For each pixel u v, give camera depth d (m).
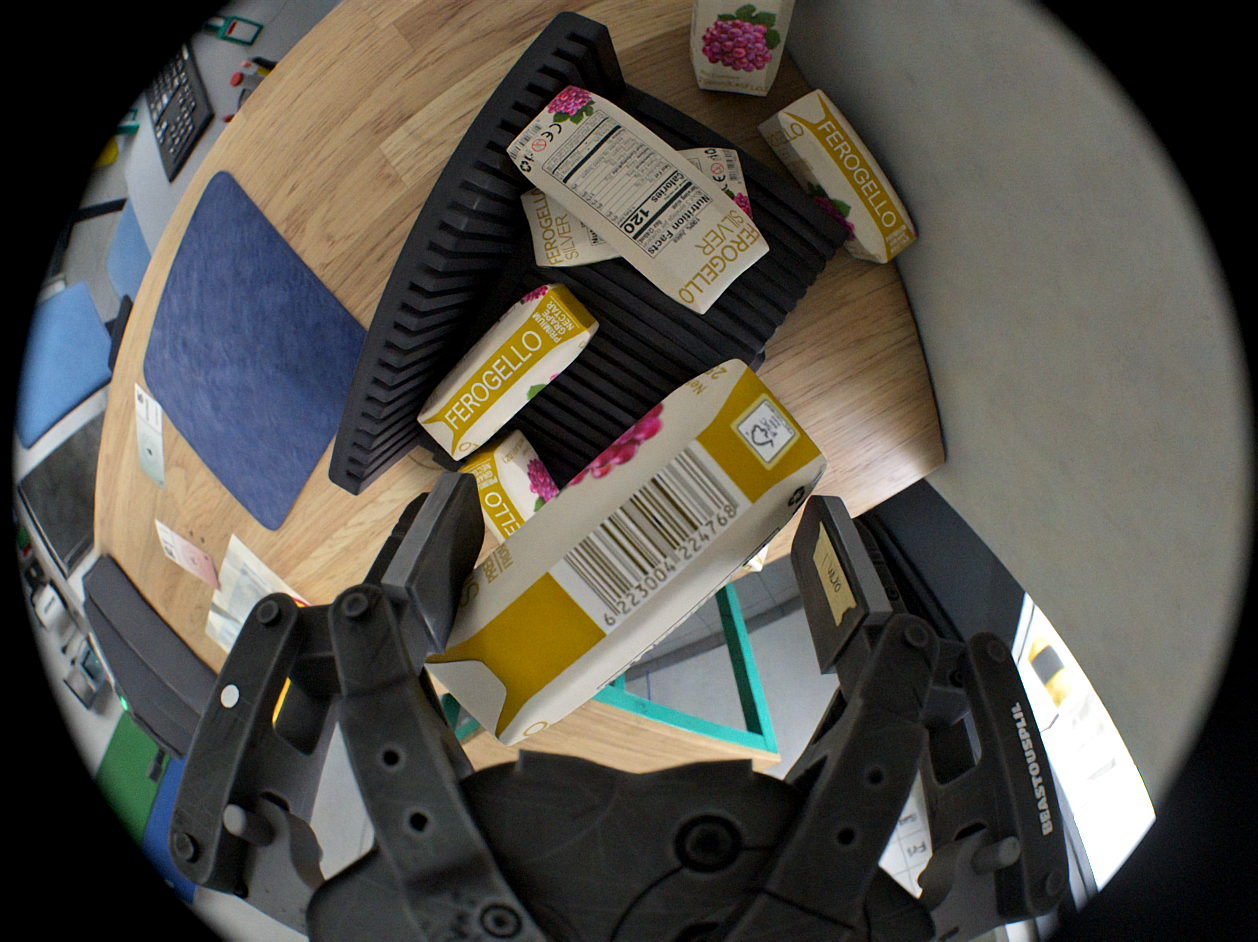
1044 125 0.064
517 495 0.235
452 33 0.151
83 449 0.805
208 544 0.334
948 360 0.245
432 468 0.301
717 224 0.139
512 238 0.223
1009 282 0.143
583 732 0.495
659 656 1.902
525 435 0.272
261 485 0.297
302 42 0.124
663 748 0.528
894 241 0.193
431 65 0.162
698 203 0.136
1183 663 0.061
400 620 0.067
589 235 0.178
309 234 0.207
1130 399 0.091
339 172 0.190
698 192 0.134
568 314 0.195
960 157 0.121
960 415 0.264
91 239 0.584
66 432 0.703
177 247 0.181
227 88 0.221
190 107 0.197
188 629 0.425
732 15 0.118
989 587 0.595
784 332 0.264
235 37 0.151
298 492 0.303
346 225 0.210
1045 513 0.190
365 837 1.728
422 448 0.293
